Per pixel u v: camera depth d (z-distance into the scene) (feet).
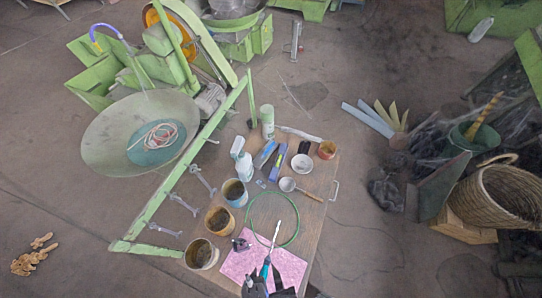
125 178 5.806
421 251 4.671
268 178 2.920
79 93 5.626
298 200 2.734
